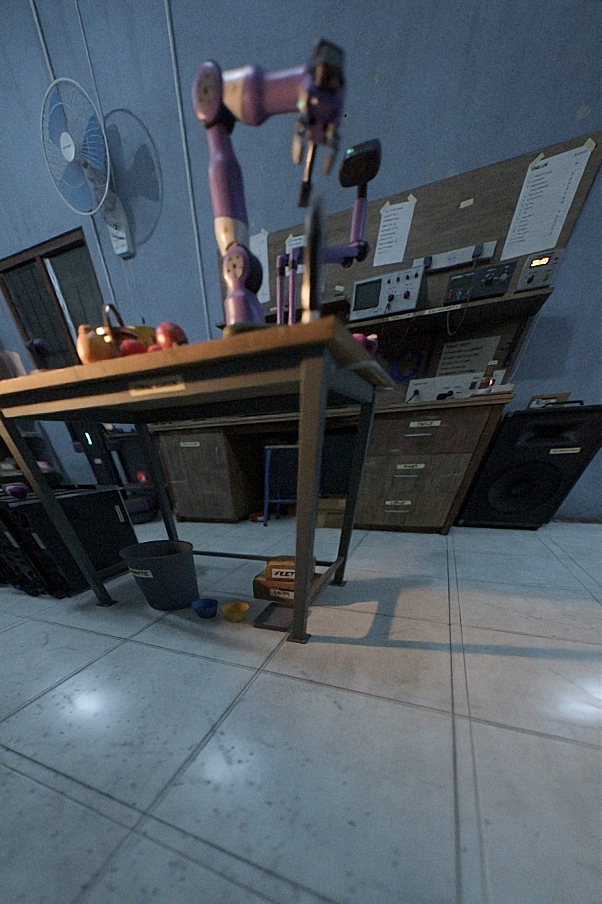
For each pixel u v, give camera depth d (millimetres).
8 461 3147
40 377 667
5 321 2652
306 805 547
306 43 1349
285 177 1615
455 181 1442
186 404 1048
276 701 773
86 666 936
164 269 2043
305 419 557
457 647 936
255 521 2581
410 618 1099
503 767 593
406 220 1564
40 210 2059
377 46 1299
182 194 1784
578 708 710
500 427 1879
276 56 1394
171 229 1900
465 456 1664
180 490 2479
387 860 471
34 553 1283
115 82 1597
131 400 654
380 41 1290
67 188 1777
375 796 556
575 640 940
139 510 2636
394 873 456
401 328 1720
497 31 1199
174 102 1576
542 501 1884
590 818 509
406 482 1855
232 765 623
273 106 522
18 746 688
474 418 1544
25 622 1204
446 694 768
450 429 1607
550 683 785
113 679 876
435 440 1662
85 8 1480
